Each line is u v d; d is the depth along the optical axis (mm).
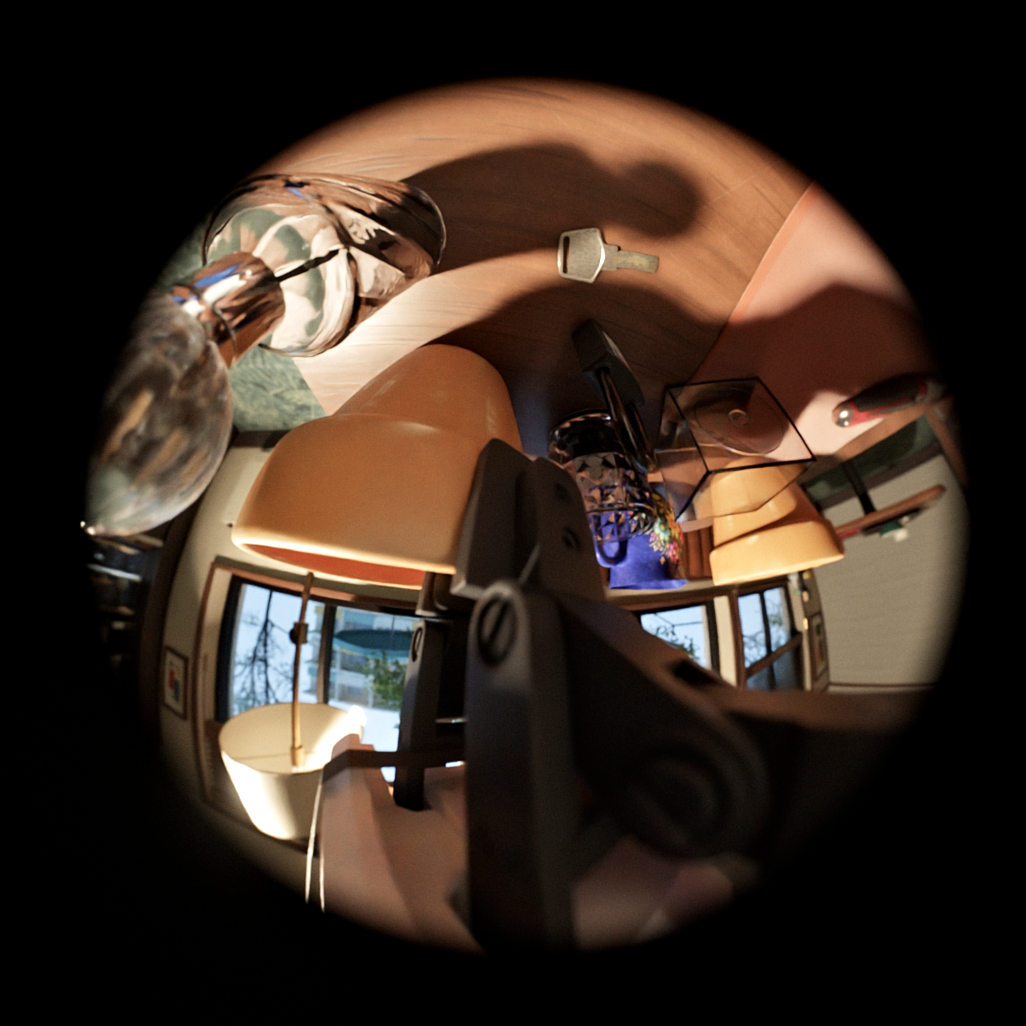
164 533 387
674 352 99
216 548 594
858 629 945
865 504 432
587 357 82
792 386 93
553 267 67
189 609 430
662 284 67
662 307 77
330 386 115
